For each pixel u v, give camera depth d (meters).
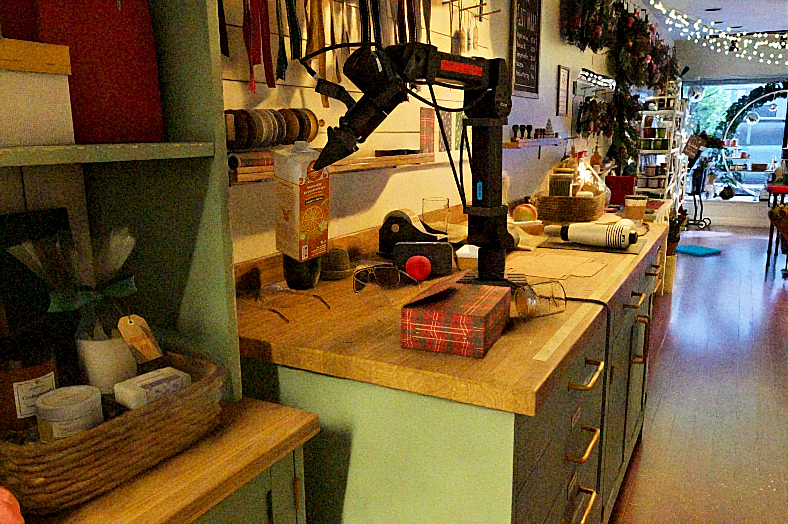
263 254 1.495
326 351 1.042
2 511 0.593
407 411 1.008
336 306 1.311
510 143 2.760
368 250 1.882
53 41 0.784
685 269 5.783
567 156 3.787
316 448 1.114
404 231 1.786
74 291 0.777
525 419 0.974
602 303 1.302
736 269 5.763
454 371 0.950
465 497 0.986
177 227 0.973
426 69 1.152
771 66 8.292
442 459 0.993
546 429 1.102
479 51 2.504
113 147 0.762
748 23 7.341
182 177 0.948
